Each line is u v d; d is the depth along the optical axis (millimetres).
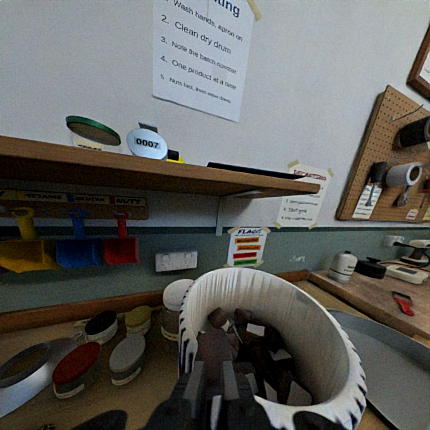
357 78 377
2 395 182
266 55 291
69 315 304
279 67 306
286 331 187
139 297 344
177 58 247
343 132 416
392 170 484
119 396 196
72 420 172
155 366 234
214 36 254
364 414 164
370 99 412
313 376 136
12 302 279
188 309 139
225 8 248
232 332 197
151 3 219
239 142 328
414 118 466
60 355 234
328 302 425
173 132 280
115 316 282
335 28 319
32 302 290
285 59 305
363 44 353
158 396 198
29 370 200
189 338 100
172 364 238
